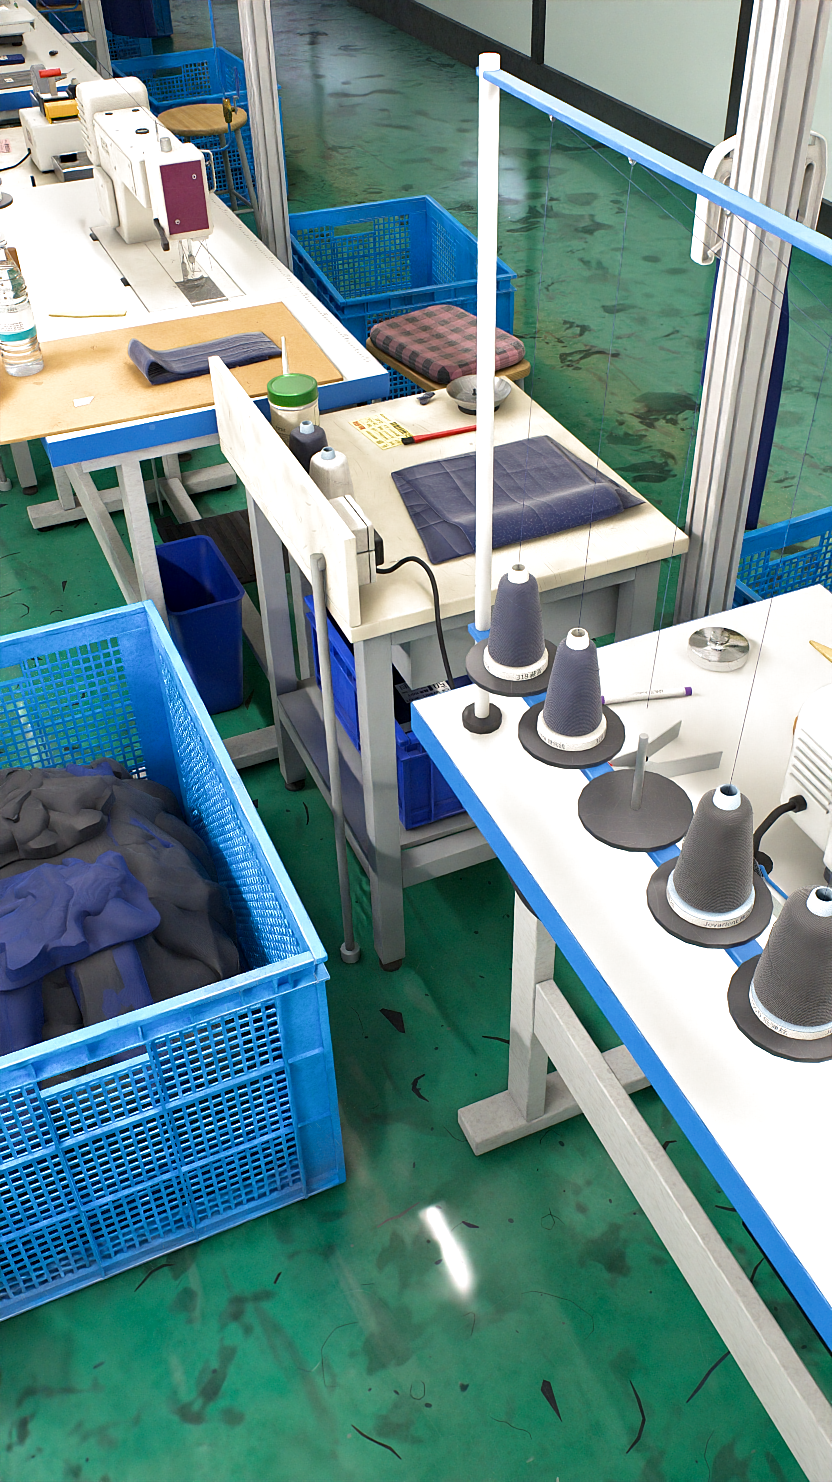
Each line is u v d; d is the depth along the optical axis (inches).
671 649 59.61
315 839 93.12
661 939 46.44
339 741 86.76
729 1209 70.61
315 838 93.19
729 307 63.36
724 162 69.45
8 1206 61.61
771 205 59.66
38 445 139.93
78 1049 57.03
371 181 204.51
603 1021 80.37
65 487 124.04
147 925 66.31
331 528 62.22
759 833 48.19
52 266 97.89
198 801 83.42
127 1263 68.43
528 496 72.70
